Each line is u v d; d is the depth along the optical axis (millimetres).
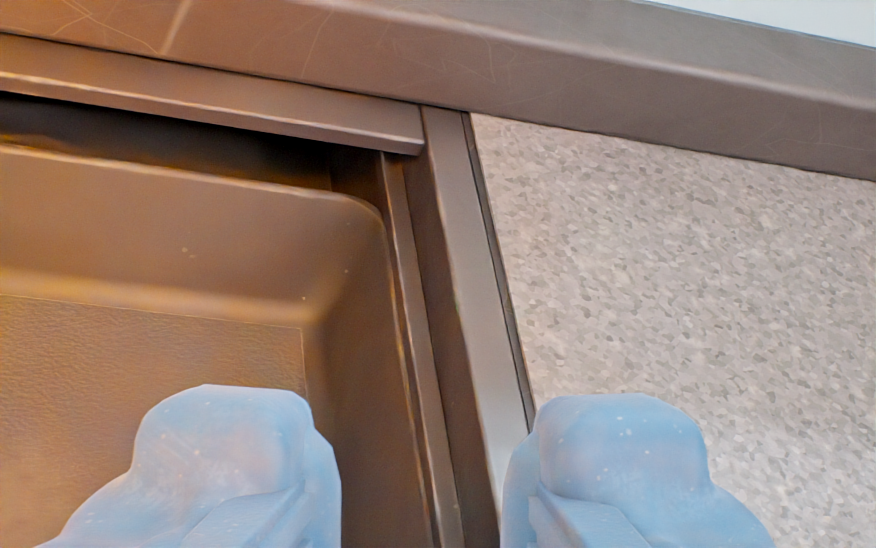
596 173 341
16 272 335
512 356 292
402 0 319
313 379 345
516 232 317
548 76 334
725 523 142
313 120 322
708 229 341
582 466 142
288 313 356
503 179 329
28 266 335
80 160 322
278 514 139
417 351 305
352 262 347
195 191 332
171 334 341
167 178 328
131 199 330
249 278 349
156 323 341
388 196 336
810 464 297
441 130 335
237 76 324
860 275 347
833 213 362
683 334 312
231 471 141
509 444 275
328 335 351
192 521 136
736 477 288
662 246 331
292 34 316
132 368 330
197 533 131
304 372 346
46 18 304
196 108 314
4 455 304
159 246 339
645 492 142
